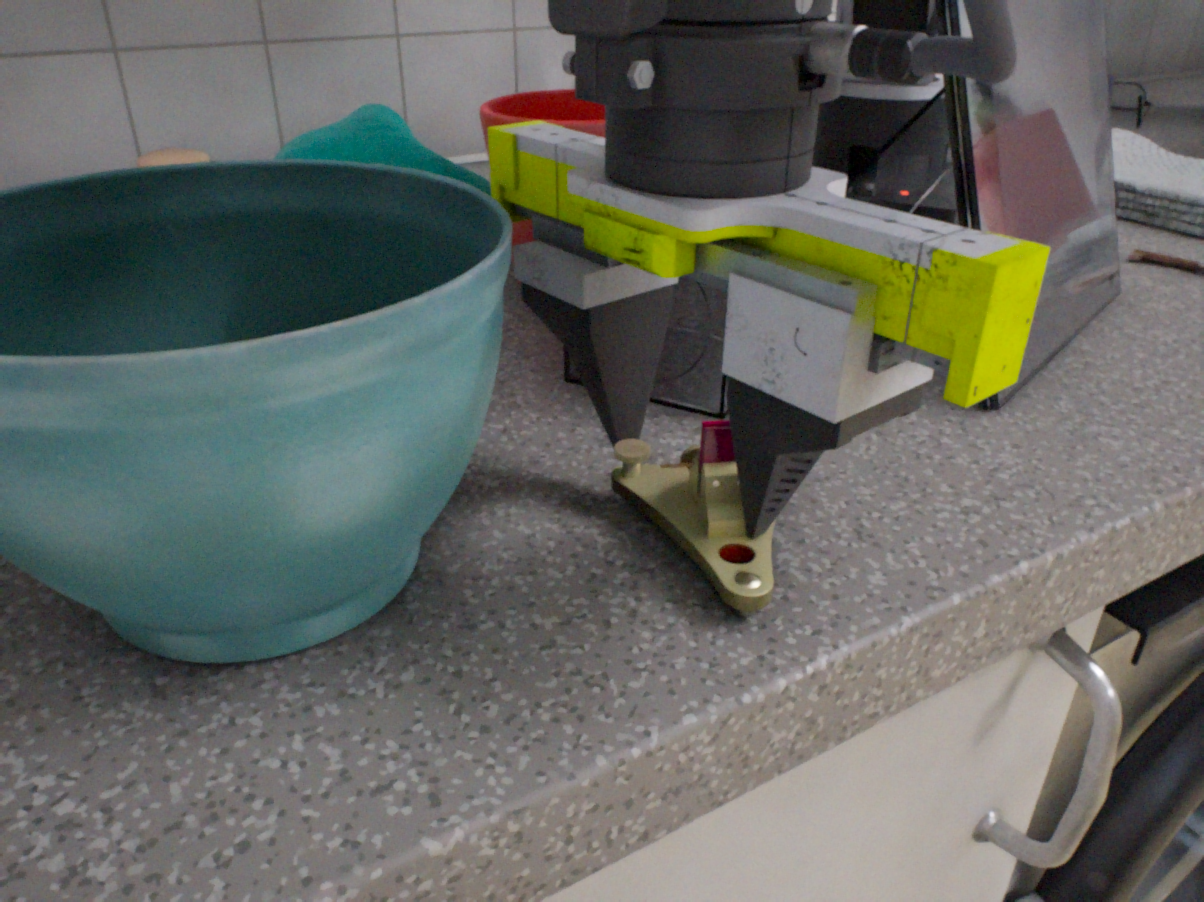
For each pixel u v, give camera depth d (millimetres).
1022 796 491
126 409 177
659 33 217
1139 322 477
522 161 305
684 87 215
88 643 261
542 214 309
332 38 695
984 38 180
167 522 195
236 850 203
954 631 286
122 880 197
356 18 697
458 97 763
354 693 245
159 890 195
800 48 213
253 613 232
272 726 235
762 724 252
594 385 309
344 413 198
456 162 782
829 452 358
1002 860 518
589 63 220
